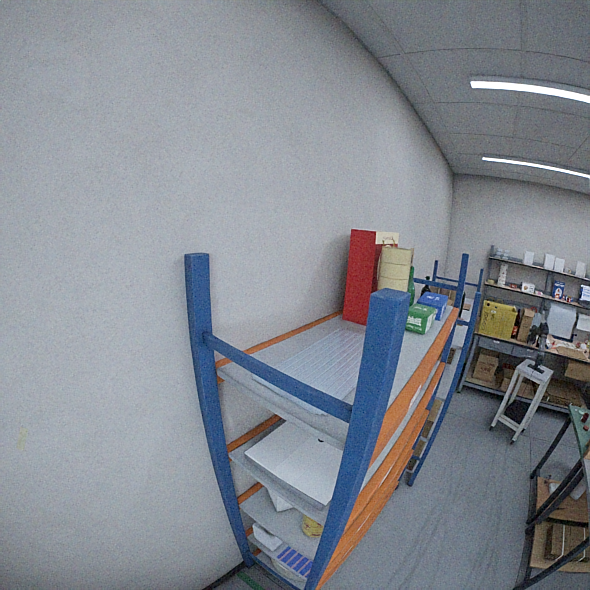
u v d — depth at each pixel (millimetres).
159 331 515
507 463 1627
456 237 3237
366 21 678
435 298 1109
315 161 795
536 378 1701
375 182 1158
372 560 1038
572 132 926
